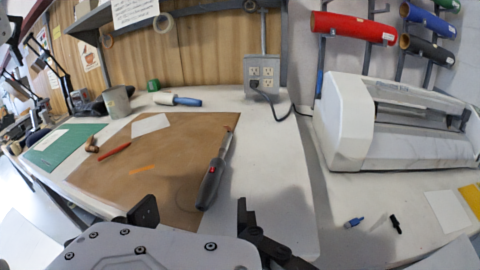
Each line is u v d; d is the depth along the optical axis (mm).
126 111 595
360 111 342
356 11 558
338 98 365
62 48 857
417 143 353
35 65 614
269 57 534
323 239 274
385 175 385
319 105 528
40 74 1043
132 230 72
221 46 765
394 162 361
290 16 654
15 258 98
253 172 313
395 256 199
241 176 306
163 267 52
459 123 353
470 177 260
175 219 232
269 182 290
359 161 383
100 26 720
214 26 714
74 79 1009
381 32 447
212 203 258
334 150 387
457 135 333
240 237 91
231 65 811
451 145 314
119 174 317
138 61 866
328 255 245
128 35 780
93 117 640
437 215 225
